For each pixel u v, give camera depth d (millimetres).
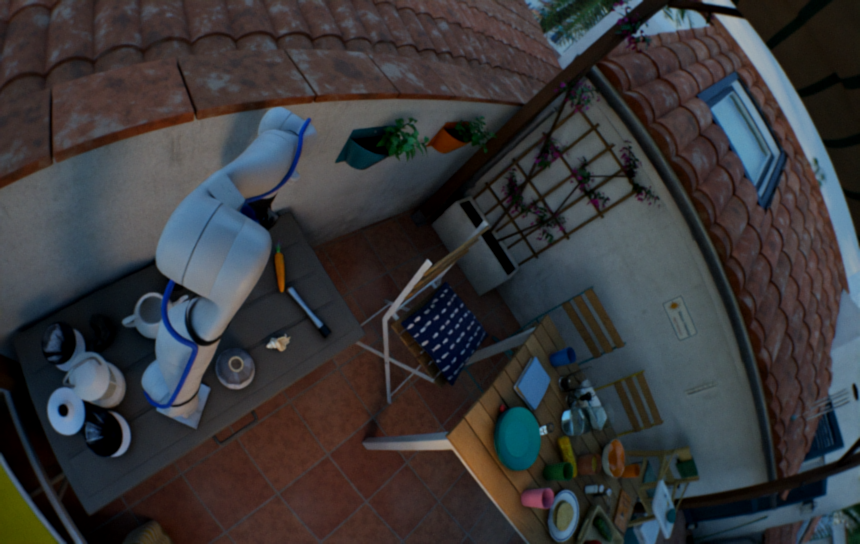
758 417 1292
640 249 1700
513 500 950
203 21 915
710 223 1291
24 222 337
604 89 1330
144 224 678
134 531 679
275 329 966
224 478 1073
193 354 330
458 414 1861
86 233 522
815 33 263
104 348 630
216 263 259
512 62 2920
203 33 921
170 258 240
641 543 1916
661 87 1381
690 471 1662
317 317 1064
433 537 1442
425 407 1763
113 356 641
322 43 1364
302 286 1076
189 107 498
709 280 1452
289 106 711
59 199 391
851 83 233
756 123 1803
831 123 436
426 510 1496
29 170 275
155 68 473
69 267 539
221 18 974
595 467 1167
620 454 1318
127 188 539
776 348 1280
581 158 1726
